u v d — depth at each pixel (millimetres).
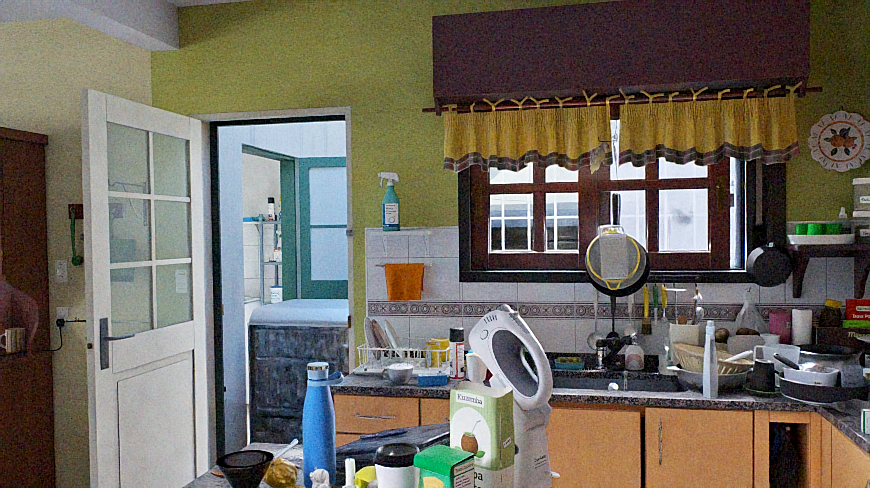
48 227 3571
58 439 3591
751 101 2703
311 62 3236
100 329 2649
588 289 2981
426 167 3130
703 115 2749
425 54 3117
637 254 2824
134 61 3437
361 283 3211
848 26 2744
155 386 3002
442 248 3116
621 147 2803
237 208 4260
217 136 3572
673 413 2395
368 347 2938
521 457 1381
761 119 2704
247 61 3306
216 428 3613
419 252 3139
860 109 2742
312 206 5438
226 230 4126
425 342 3144
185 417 3225
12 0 3254
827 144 2759
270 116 3301
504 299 3061
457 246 3101
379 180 3179
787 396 2294
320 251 5595
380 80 3166
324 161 5134
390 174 3083
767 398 2355
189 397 3266
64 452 3586
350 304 3230
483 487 1280
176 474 3151
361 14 3177
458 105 3070
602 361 2863
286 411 4359
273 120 3498
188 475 3246
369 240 3189
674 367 2611
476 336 1454
